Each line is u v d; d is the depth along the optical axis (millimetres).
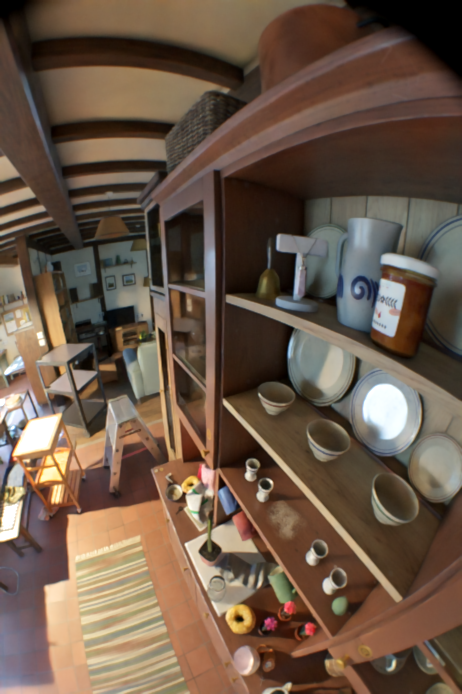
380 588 369
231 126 259
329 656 512
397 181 207
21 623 1151
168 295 856
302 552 556
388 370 219
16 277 3939
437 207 198
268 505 694
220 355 624
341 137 162
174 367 1022
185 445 1324
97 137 729
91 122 649
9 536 1327
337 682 450
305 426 560
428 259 248
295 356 680
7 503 1545
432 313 270
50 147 607
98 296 4924
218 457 814
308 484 418
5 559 1545
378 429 452
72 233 2492
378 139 134
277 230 495
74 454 2183
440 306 254
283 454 489
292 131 204
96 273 4817
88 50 236
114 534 1891
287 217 486
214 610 740
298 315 353
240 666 559
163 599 1458
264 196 436
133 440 2916
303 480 427
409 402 373
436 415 319
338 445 462
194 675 1034
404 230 280
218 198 413
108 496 2227
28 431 1763
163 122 776
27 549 1671
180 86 511
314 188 373
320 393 610
